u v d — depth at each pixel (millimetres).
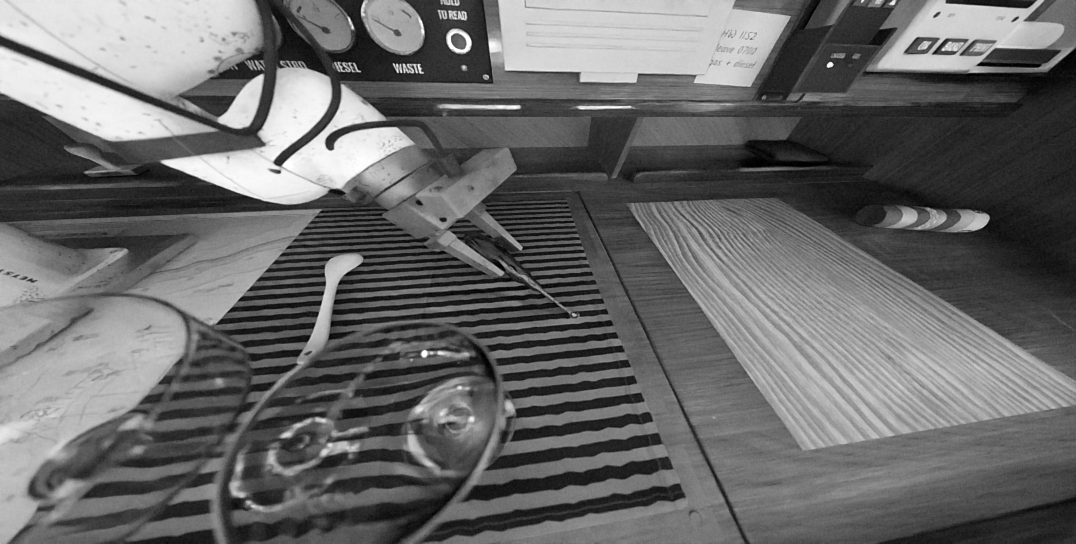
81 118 125
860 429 192
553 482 163
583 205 427
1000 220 399
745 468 173
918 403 207
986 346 248
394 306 259
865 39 259
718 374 220
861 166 529
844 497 164
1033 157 369
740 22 266
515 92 289
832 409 201
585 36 238
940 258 349
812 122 633
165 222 356
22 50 81
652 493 160
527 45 238
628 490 161
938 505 162
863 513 158
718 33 249
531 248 334
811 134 637
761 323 260
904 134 488
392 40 242
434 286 281
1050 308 288
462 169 189
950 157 439
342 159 181
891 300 288
